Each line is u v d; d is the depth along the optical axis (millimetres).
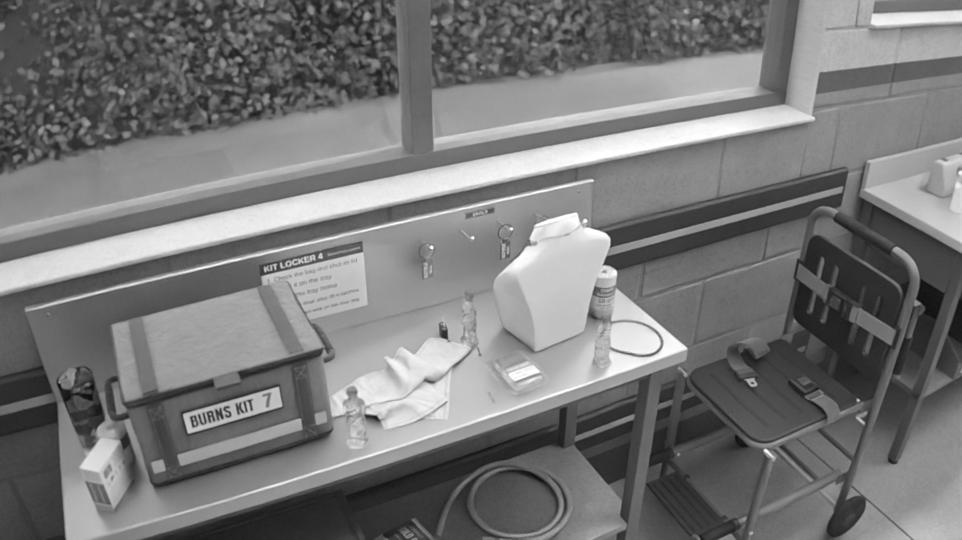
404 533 1777
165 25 5004
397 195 1598
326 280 1553
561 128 1831
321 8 5504
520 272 1442
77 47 4843
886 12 2182
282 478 1256
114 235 1450
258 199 1563
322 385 1287
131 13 4921
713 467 2458
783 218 2169
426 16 1552
